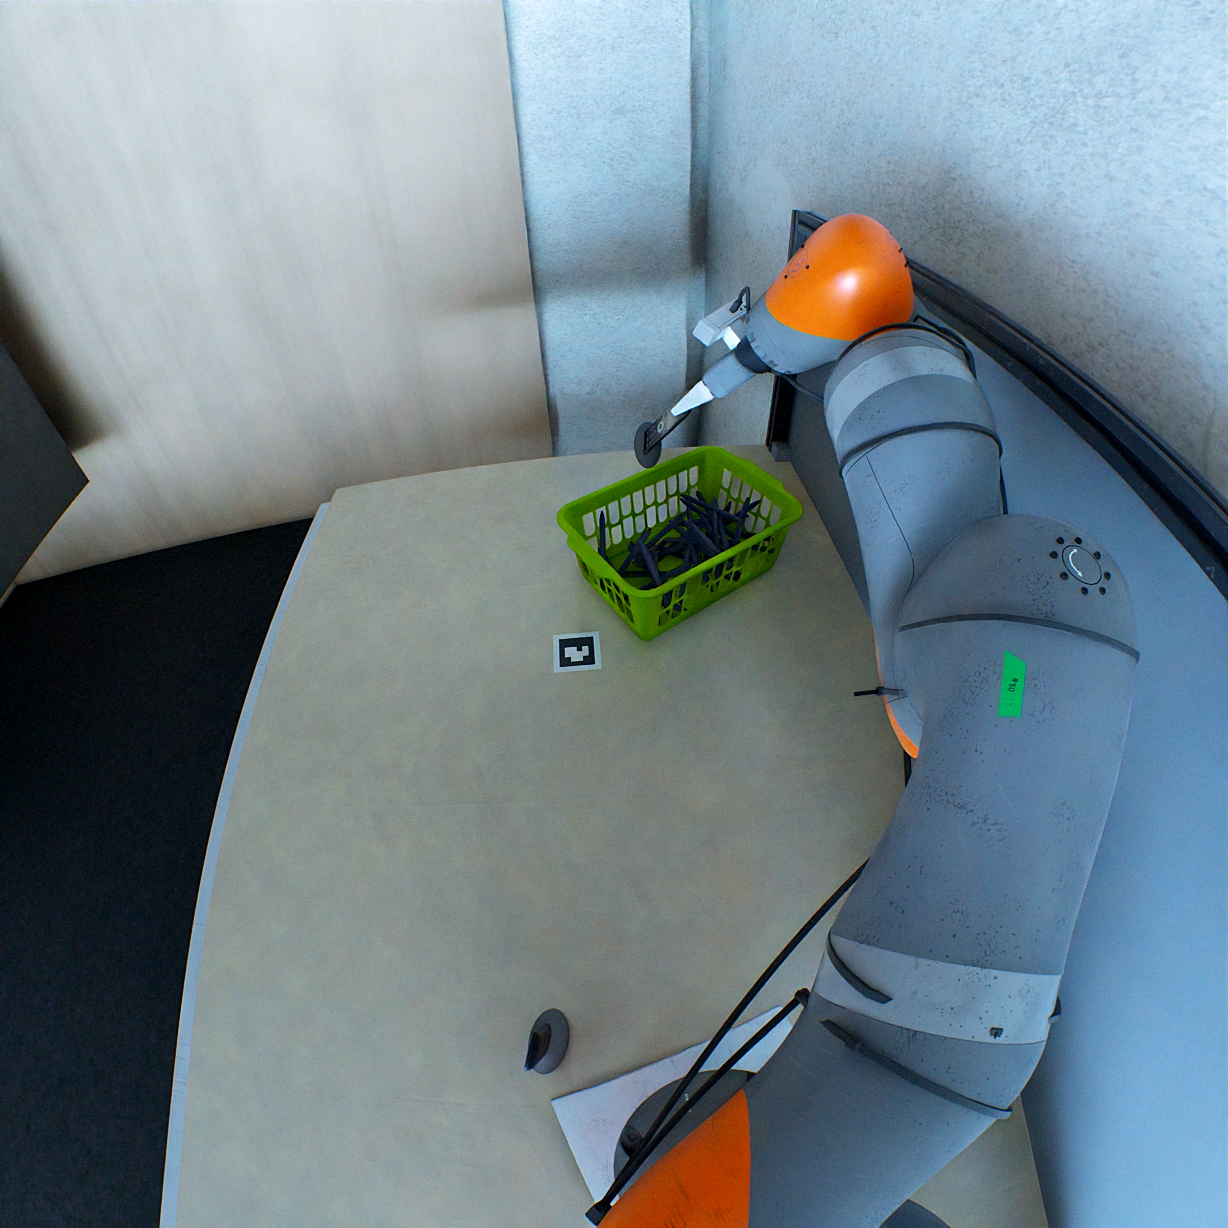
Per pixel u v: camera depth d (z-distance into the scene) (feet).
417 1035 1.766
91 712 5.484
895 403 1.068
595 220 5.153
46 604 7.046
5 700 5.601
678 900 2.152
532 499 3.897
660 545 3.348
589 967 1.978
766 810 2.393
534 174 4.653
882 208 2.229
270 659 3.060
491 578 3.405
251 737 2.699
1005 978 0.547
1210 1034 0.708
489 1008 1.860
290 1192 1.244
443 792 2.508
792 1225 0.445
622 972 1.960
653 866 2.257
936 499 1.076
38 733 5.226
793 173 3.101
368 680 2.941
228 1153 1.304
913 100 1.639
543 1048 1.488
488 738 2.695
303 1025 1.742
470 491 4.007
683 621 3.125
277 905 2.097
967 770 0.667
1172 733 1.016
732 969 1.940
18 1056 2.624
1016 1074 0.491
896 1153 0.469
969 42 1.179
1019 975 0.545
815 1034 0.681
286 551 7.300
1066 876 0.570
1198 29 0.497
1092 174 0.987
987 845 0.618
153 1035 3.106
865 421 1.136
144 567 7.412
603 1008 1.862
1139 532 1.111
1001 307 1.642
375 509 3.955
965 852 0.637
